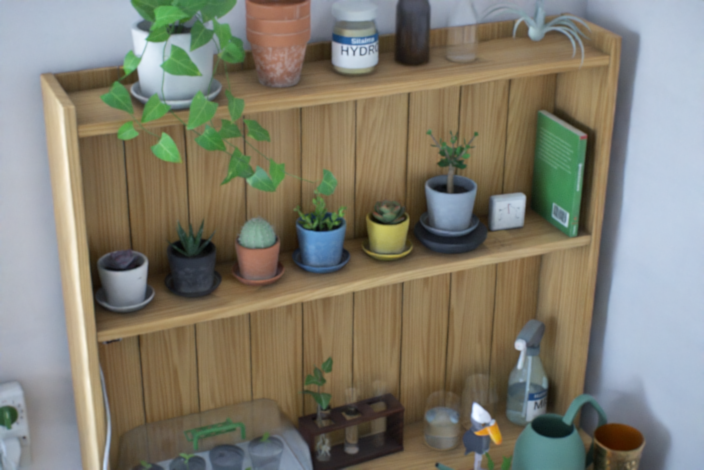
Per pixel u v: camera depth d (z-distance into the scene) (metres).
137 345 1.965
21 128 1.762
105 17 1.747
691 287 1.949
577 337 2.178
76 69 1.760
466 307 2.220
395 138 2.009
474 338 2.258
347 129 1.964
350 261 1.978
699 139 1.869
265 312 2.042
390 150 2.014
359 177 2.011
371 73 1.838
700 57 1.834
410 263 1.975
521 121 2.101
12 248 1.831
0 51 1.704
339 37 1.803
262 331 2.055
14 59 1.717
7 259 1.835
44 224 1.837
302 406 2.156
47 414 1.973
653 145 1.979
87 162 1.802
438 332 2.216
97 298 1.823
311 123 1.932
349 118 1.957
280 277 1.924
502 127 2.090
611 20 2.027
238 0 1.821
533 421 2.056
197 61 1.669
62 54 1.743
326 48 1.890
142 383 2.004
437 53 1.935
